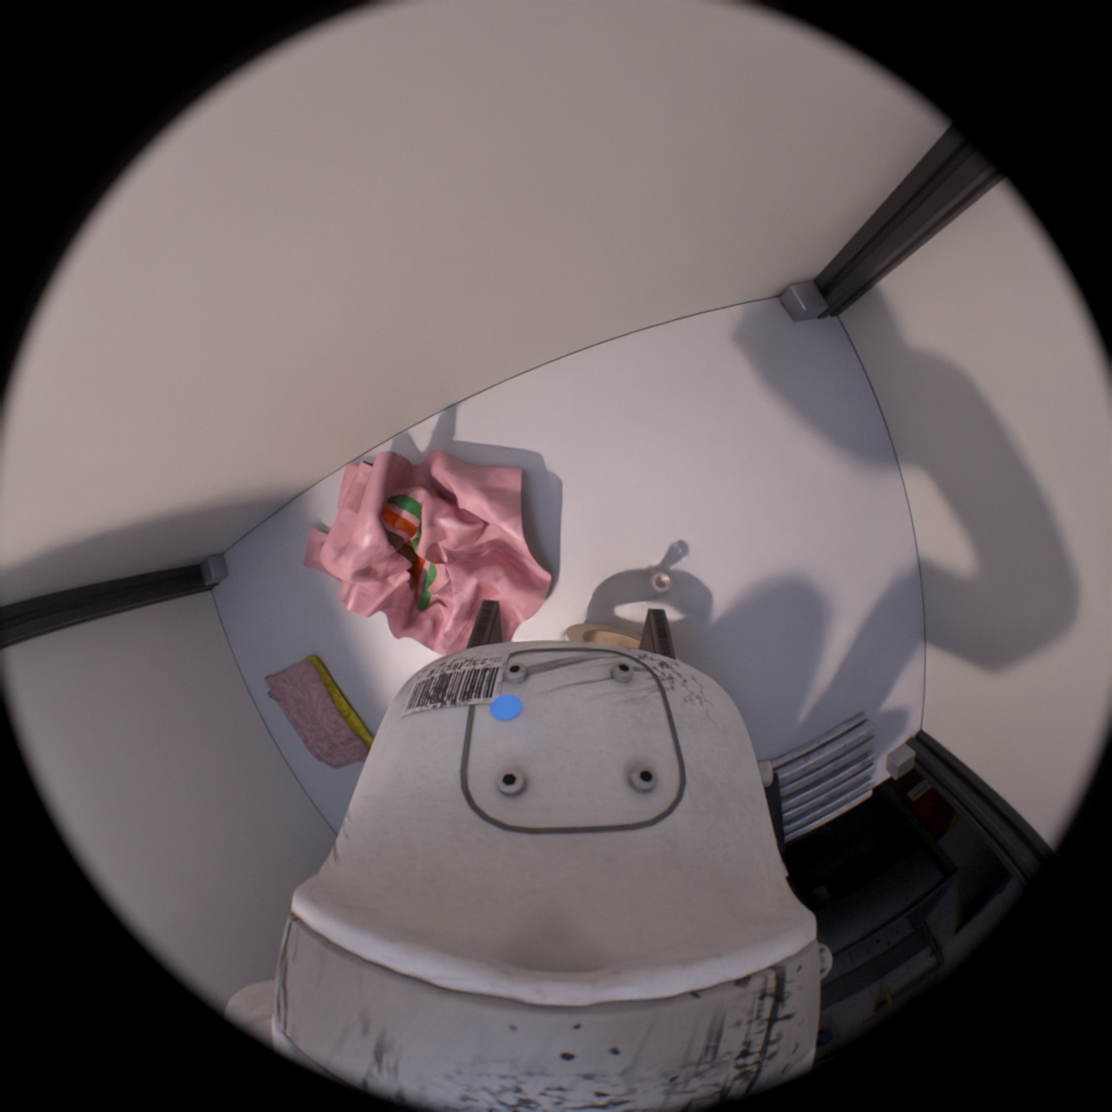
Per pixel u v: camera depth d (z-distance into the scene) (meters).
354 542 0.308
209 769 0.320
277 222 0.084
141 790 0.174
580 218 0.168
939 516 0.286
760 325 0.345
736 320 0.348
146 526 0.225
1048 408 0.080
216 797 0.304
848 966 0.334
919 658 0.354
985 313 0.111
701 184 0.146
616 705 0.051
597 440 0.379
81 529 0.126
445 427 0.394
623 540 0.386
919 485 0.309
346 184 0.086
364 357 0.230
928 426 0.261
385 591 0.389
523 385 0.381
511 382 0.382
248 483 0.309
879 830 0.907
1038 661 0.124
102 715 0.165
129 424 0.114
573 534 0.391
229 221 0.064
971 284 0.109
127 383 0.089
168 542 0.291
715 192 0.154
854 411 0.341
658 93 0.071
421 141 0.080
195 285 0.081
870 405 0.337
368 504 0.303
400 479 0.364
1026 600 0.151
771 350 0.347
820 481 0.356
